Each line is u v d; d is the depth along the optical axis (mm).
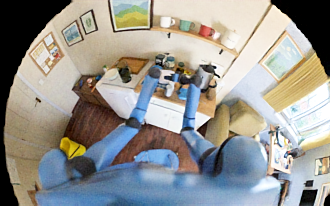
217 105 1288
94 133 1397
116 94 793
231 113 1064
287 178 1164
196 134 439
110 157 299
